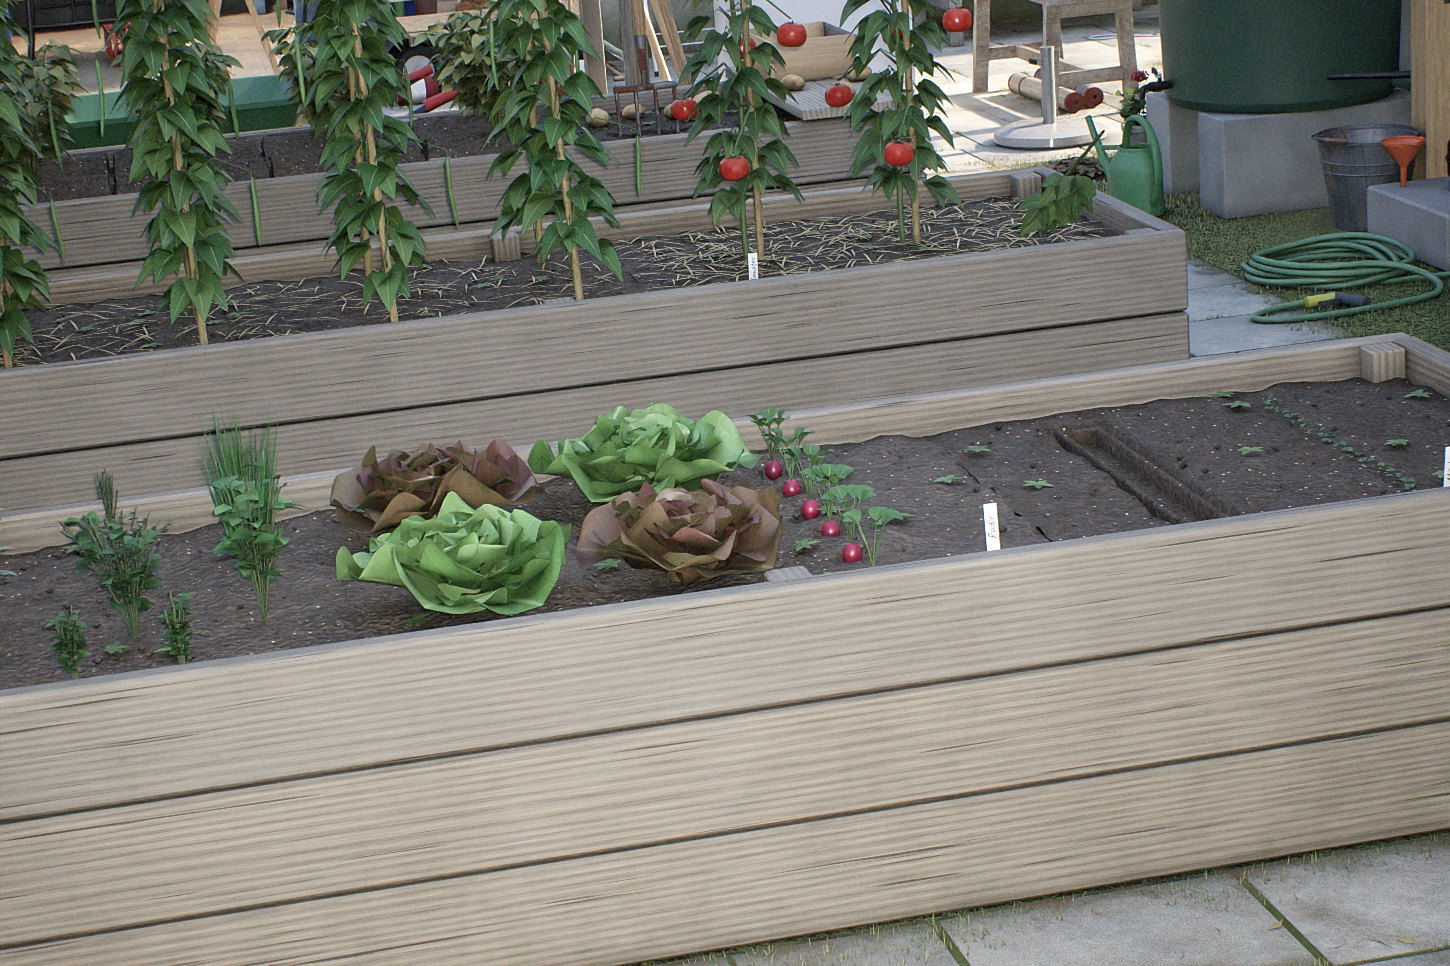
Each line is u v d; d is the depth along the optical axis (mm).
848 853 3928
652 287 5972
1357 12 8368
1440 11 8112
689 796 3854
